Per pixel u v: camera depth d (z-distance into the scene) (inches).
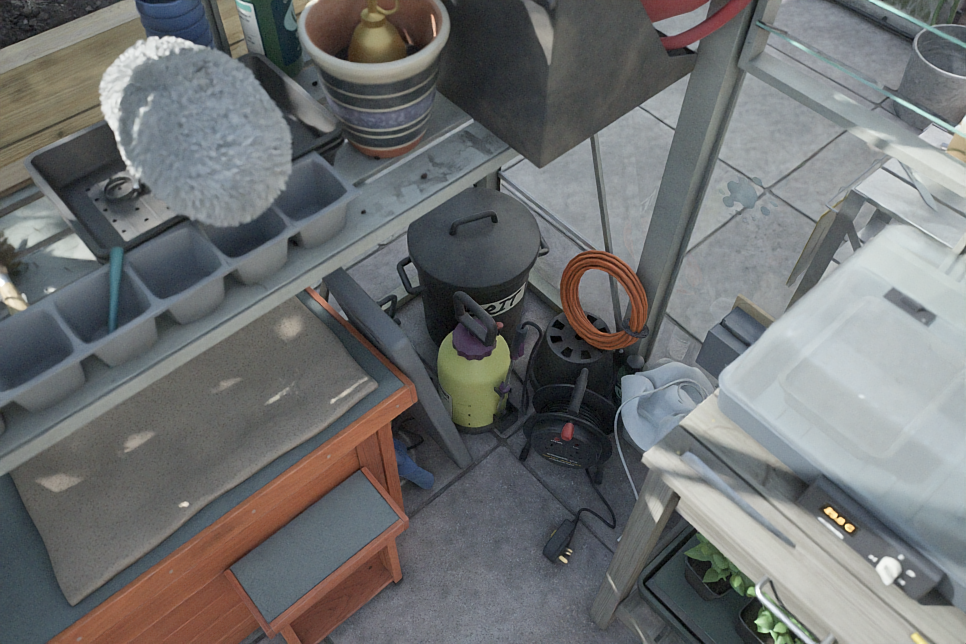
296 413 54.10
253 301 42.50
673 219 65.13
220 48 53.72
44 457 53.41
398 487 69.26
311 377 56.08
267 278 43.40
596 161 68.61
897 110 108.15
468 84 49.28
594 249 79.27
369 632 69.23
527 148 48.12
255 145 37.05
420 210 47.06
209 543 50.00
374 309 54.48
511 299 77.52
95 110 92.80
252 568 57.03
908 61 104.97
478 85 48.50
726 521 42.15
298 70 53.09
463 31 46.69
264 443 52.63
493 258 73.92
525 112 46.30
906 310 39.34
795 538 41.65
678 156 60.79
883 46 117.05
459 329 72.69
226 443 53.15
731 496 42.89
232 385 56.48
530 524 74.87
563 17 40.51
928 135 57.15
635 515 51.43
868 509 39.70
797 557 41.07
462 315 71.87
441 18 44.01
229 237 43.84
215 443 53.29
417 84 43.85
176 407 55.61
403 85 43.26
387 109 44.42
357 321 57.49
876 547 39.66
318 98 52.07
